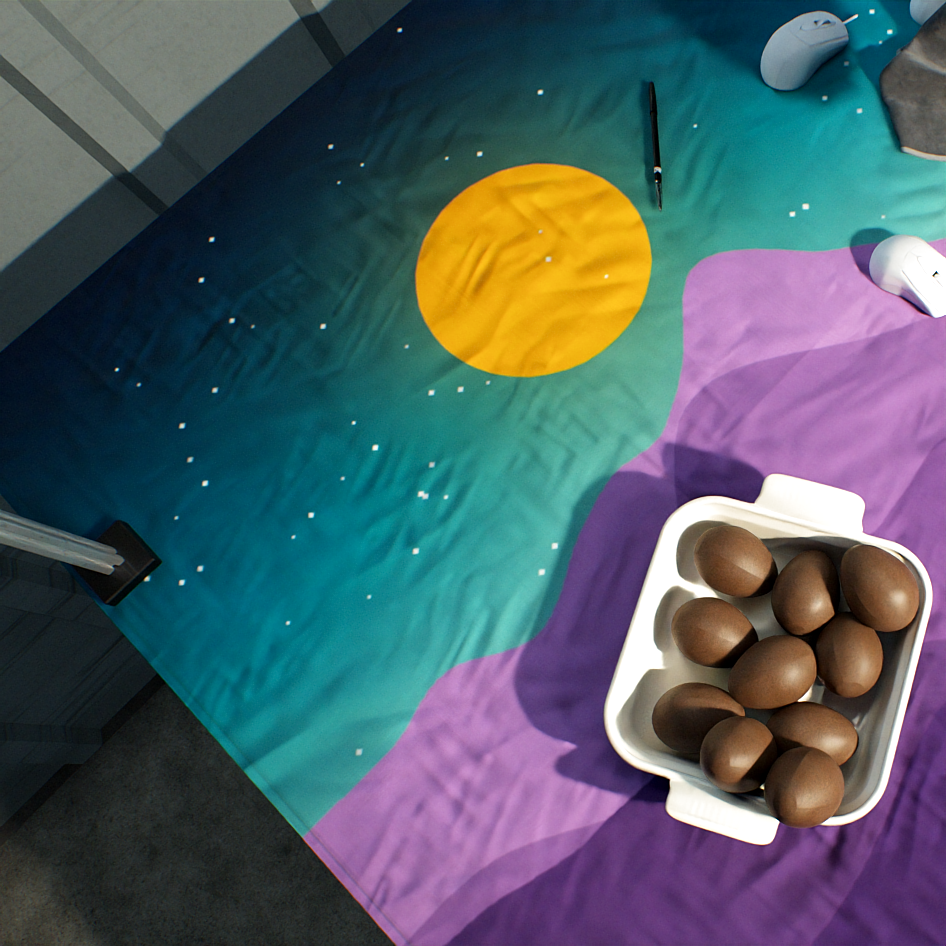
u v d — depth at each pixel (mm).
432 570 734
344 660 719
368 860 680
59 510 764
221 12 923
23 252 928
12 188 881
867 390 755
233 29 943
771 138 822
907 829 666
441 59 862
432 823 684
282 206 829
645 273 793
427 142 839
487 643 717
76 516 762
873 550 633
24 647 1284
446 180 828
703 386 763
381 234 817
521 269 800
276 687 717
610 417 761
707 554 657
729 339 773
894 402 751
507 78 853
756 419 754
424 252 810
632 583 723
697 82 841
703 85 840
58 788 1517
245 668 722
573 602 722
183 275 816
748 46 848
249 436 773
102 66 870
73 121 861
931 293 749
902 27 845
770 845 668
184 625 733
